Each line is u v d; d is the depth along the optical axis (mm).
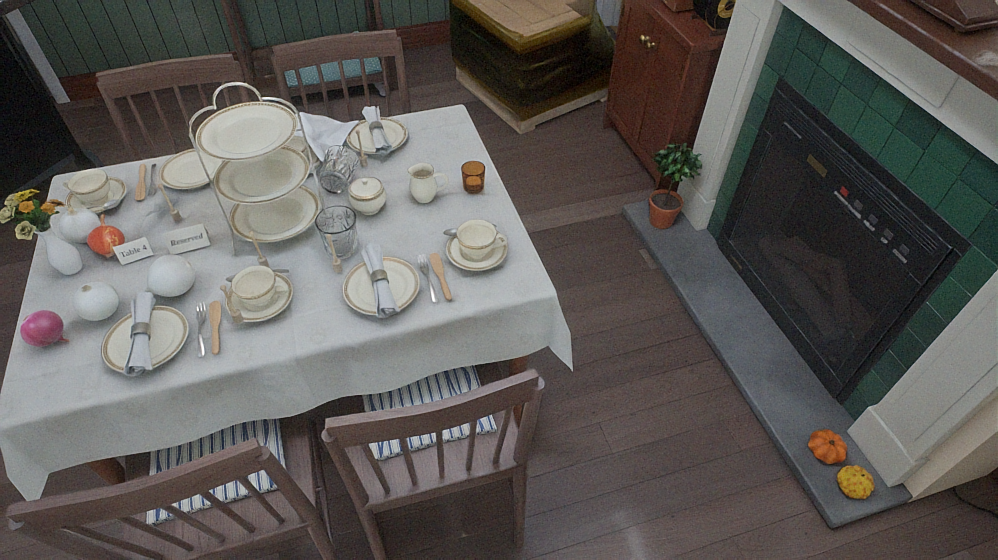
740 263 2352
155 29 3134
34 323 1250
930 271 1573
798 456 1897
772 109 1998
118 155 2953
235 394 1322
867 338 1825
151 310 1322
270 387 1326
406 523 1810
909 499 1815
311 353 1301
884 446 1809
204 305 1361
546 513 1827
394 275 1416
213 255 1478
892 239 1663
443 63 3486
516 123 3072
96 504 973
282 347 1302
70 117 3160
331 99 3255
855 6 1579
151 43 3176
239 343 1309
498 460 1451
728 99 2159
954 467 1677
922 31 1295
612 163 2896
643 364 2166
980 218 1430
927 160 1527
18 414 1201
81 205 1566
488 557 1746
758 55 1984
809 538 1776
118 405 1237
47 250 1378
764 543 1768
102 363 1278
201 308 1358
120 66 3211
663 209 2458
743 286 2346
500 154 2944
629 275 2438
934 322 1609
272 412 1388
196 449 1444
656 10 2355
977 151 1402
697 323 2262
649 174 2842
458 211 1575
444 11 3504
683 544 1767
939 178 1507
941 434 1621
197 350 1298
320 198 1505
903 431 1742
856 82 1677
